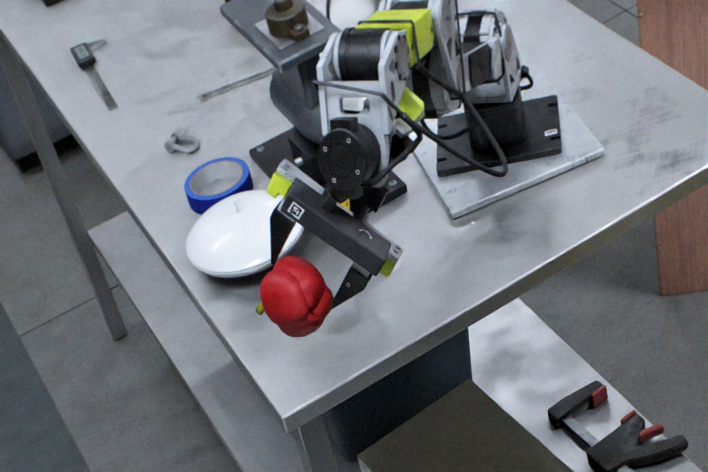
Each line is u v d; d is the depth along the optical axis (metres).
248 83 2.213
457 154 1.498
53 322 3.463
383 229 1.861
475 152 1.908
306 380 1.672
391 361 1.680
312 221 1.486
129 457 3.049
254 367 1.709
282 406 1.647
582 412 2.475
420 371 2.486
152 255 3.105
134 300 2.997
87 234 3.196
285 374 1.688
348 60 1.472
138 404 3.172
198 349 2.832
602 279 3.152
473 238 1.806
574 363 2.572
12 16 2.543
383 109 1.449
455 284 1.745
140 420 3.131
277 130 2.096
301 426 1.678
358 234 1.496
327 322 1.744
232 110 2.163
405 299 1.745
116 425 3.135
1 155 4.097
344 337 1.715
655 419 2.803
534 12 2.187
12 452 3.139
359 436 2.479
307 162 1.927
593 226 1.771
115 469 3.030
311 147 1.930
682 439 2.339
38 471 3.075
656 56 2.725
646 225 3.259
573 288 3.151
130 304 3.454
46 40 2.452
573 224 1.783
